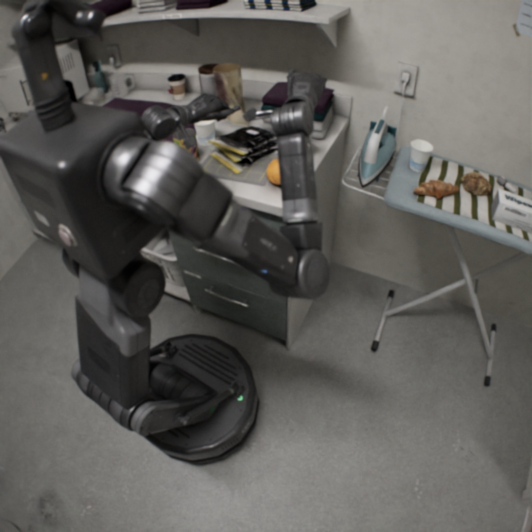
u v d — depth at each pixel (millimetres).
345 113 1408
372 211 1735
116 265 601
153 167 472
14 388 1568
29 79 429
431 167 1224
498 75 1025
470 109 1173
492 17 885
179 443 1225
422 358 1696
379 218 1746
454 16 951
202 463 1398
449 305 1891
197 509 1261
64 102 487
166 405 953
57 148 463
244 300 1519
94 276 740
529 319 1732
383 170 1223
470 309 1866
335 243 1994
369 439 1453
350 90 1344
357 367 1685
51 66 443
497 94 1077
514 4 809
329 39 1134
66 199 477
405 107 1295
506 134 1165
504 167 1263
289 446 1450
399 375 1646
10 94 1501
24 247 2213
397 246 1820
